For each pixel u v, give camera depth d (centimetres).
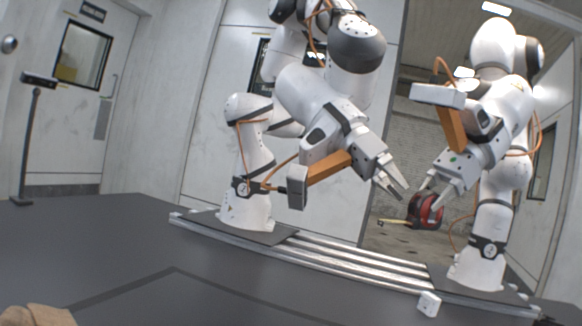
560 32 414.4
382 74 237.8
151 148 281.7
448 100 41.2
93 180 277.7
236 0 268.6
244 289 66.6
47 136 217.3
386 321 63.8
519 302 75.1
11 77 148.0
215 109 273.9
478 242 85.3
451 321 67.6
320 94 56.1
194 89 269.4
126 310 45.8
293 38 94.0
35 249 53.5
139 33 275.1
